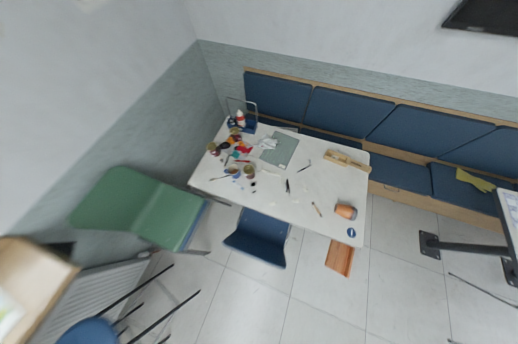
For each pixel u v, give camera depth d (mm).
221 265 1452
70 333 716
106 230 923
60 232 782
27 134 592
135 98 923
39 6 533
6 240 614
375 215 1614
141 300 1352
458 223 1561
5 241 613
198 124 1577
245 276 1410
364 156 1103
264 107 1551
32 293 551
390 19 775
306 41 984
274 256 891
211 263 1461
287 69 1191
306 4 833
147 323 1284
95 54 702
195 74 1323
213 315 1297
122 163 969
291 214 941
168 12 950
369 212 1628
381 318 1263
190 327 1267
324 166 1076
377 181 1350
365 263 1432
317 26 899
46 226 725
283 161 1097
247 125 1220
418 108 1082
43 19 548
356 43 905
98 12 670
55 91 625
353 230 893
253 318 1282
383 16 774
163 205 1139
